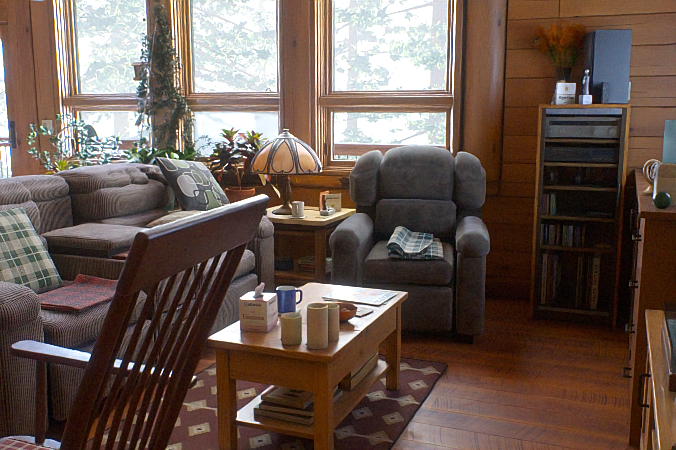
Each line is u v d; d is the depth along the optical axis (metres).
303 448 2.696
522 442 2.761
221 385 2.606
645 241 2.601
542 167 4.194
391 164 4.448
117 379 1.321
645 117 4.389
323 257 4.587
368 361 3.125
